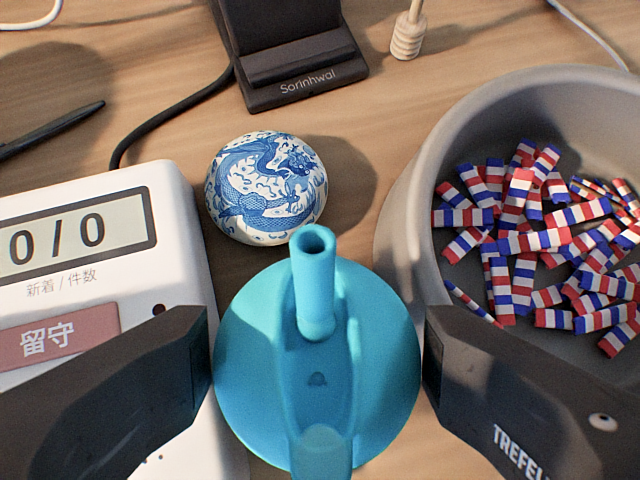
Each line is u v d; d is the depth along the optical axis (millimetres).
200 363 111
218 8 284
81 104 272
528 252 217
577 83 199
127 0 298
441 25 293
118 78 278
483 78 280
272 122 269
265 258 242
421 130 268
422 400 220
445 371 102
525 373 82
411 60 284
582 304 206
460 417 99
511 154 243
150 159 261
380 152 263
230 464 174
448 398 102
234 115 270
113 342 95
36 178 256
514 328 214
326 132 267
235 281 238
